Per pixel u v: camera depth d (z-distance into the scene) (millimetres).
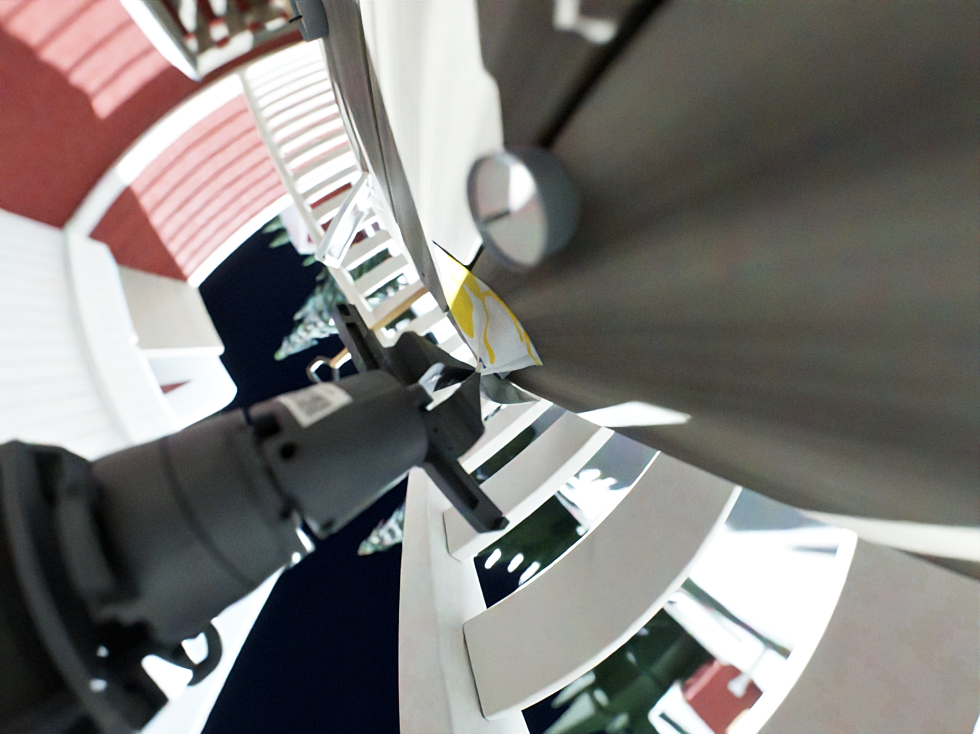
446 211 113
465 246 125
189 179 496
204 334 1093
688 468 103
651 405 71
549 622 71
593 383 101
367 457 61
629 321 59
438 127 63
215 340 1206
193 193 587
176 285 868
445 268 185
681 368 51
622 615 58
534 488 176
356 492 55
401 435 76
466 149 63
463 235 117
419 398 91
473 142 58
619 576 77
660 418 70
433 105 55
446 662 56
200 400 1199
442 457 105
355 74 65
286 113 457
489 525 93
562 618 71
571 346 99
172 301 807
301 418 51
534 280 90
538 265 81
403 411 81
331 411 60
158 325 646
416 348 112
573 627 64
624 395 84
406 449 77
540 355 137
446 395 657
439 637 70
